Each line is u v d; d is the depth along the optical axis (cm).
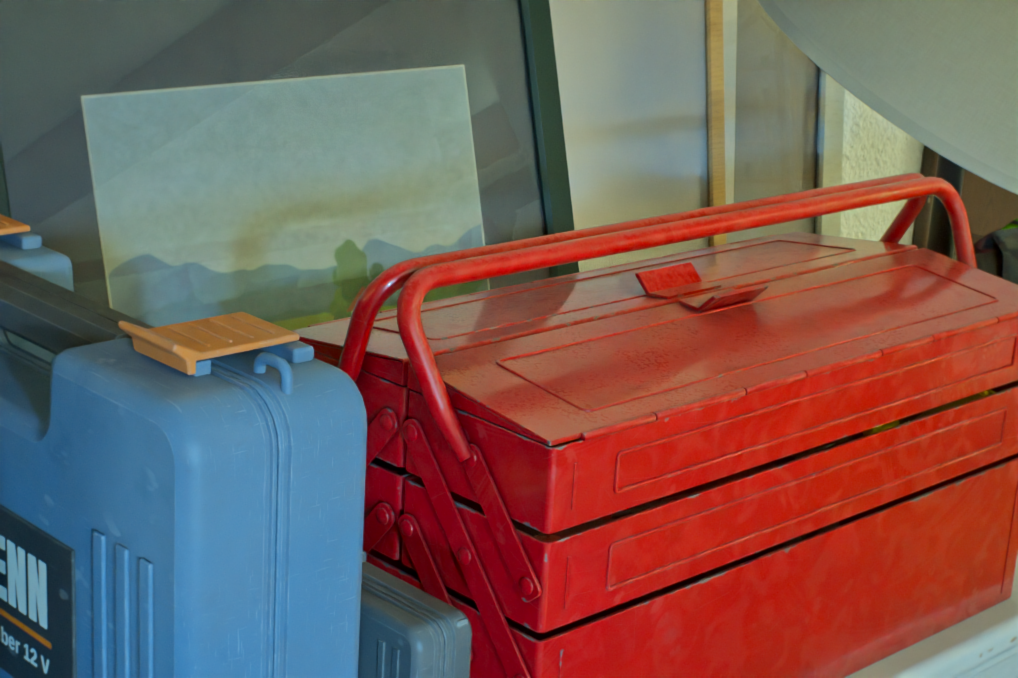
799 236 126.7
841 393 100.3
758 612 100.0
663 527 91.9
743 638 99.6
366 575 86.4
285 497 71.9
